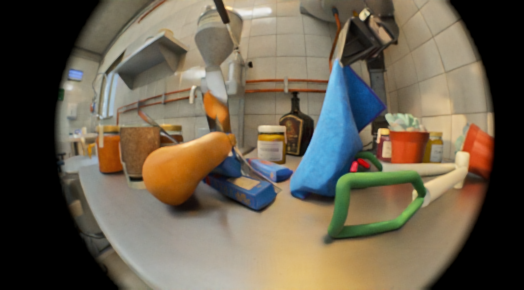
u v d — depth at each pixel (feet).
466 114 0.347
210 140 0.397
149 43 1.416
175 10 2.200
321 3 1.185
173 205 0.364
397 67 1.408
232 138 0.441
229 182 0.499
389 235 0.210
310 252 0.229
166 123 2.250
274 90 1.891
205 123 2.131
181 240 0.219
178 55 2.125
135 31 2.509
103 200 0.187
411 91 1.206
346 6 1.097
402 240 0.170
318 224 0.337
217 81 0.331
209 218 0.344
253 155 1.419
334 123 0.477
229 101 2.065
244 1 1.960
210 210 0.390
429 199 0.178
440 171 0.306
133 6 1.927
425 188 0.198
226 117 0.435
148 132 0.442
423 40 0.703
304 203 0.473
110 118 2.745
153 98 2.292
